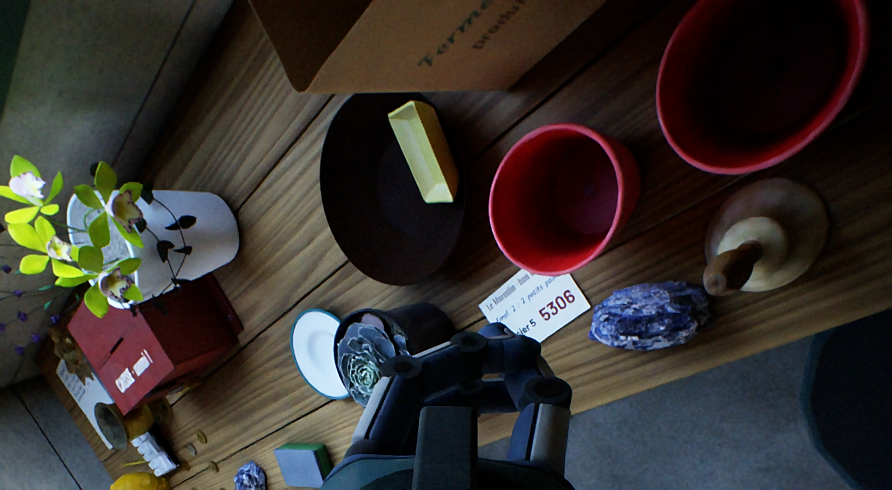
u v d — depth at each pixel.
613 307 0.512
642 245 0.507
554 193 0.520
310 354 0.805
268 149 0.695
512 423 0.674
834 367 1.007
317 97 0.624
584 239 0.517
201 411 1.063
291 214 0.721
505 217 0.484
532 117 0.510
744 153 0.389
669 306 0.478
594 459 1.643
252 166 0.721
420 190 0.592
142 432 1.091
